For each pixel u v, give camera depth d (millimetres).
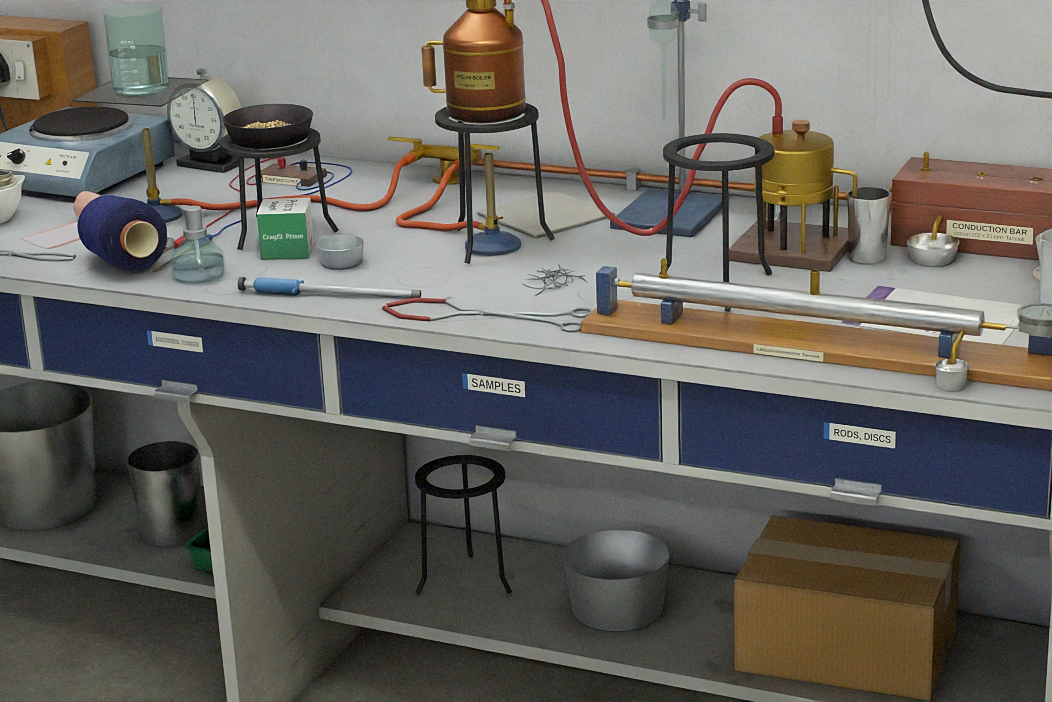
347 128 3461
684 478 3446
